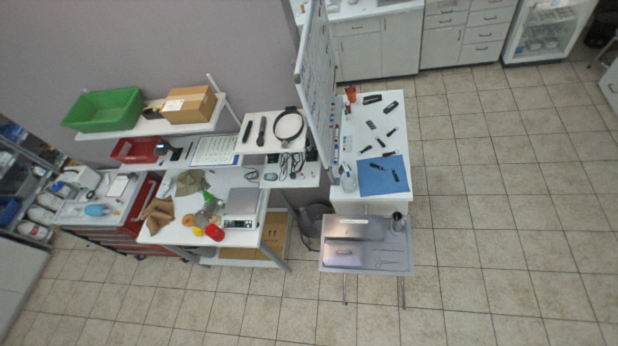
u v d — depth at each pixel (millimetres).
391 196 1752
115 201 2200
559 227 2282
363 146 1997
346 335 2211
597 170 2450
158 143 1875
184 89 1486
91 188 2278
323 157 1499
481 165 2706
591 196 2351
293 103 1595
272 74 1442
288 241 2728
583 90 2891
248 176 2132
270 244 2527
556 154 2602
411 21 2880
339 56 3304
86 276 3020
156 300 2705
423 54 3249
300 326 2315
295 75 1094
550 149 2640
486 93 3137
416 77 3498
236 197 1971
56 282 3064
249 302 2505
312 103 1327
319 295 2409
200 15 1220
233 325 2433
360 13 2872
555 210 2355
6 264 2823
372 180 1837
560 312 1999
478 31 2965
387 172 1844
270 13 1180
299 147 1471
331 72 1866
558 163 2555
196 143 1877
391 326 2177
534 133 2760
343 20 2923
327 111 1680
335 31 3071
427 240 2452
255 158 2102
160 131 1504
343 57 3309
